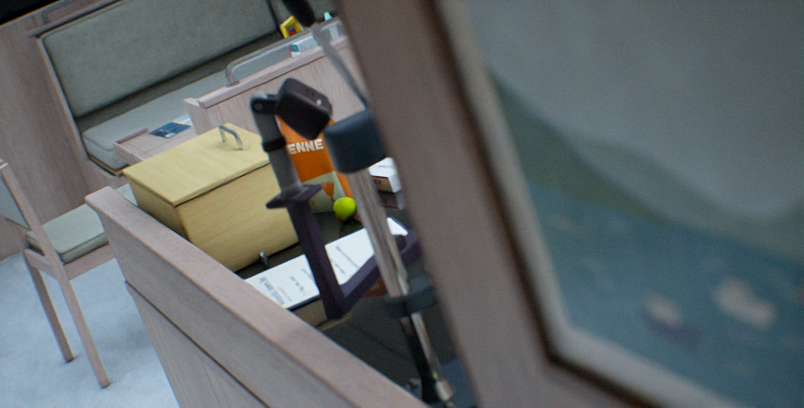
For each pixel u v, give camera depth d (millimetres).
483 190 1047
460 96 1022
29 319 6034
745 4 691
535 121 948
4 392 5375
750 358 828
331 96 4403
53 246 5075
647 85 804
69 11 6856
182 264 2589
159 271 2814
